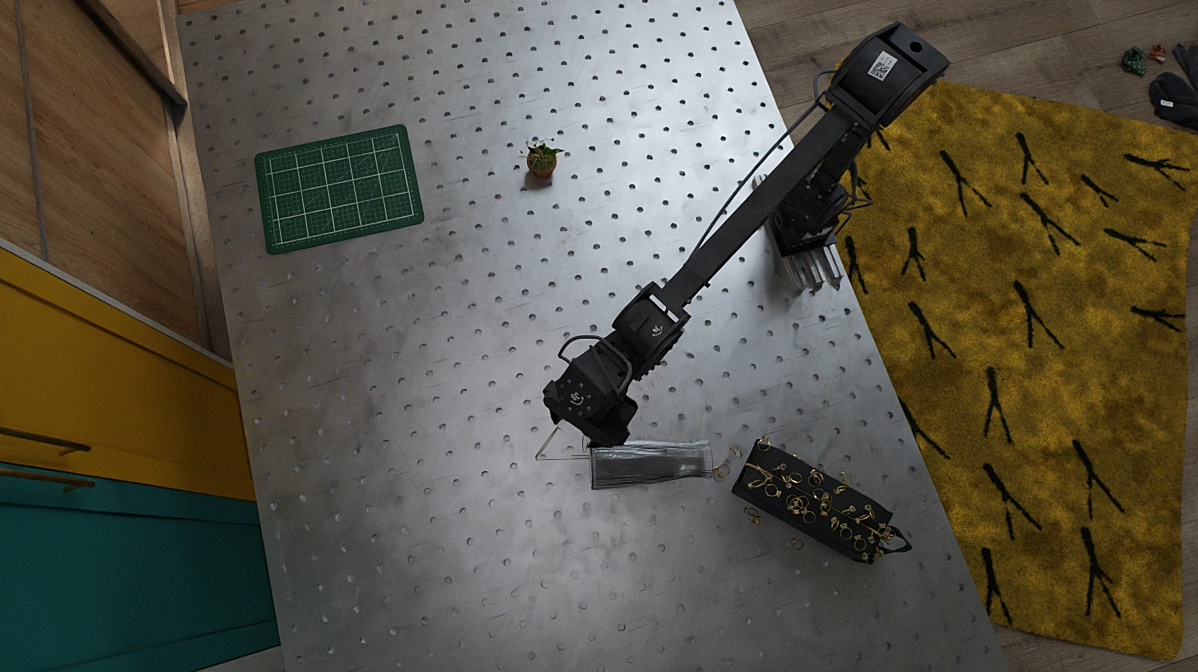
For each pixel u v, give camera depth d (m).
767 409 1.342
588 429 0.992
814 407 1.344
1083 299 2.345
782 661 1.226
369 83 1.517
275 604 1.239
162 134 2.271
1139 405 2.249
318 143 1.475
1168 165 2.477
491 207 1.444
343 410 1.331
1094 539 2.142
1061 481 2.183
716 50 1.559
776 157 1.483
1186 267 2.379
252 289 1.391
